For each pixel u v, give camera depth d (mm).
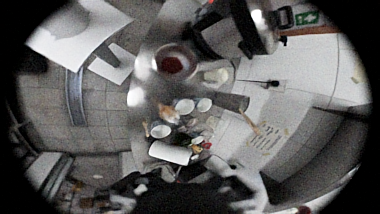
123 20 136
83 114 657
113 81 728
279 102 313
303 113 216
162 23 181
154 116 349
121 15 118
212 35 201
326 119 129
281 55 260
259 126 393
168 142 459
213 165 620
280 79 282
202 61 343
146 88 284
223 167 536
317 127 158
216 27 164
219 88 476
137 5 340
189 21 212
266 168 297
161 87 311
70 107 558
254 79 421
